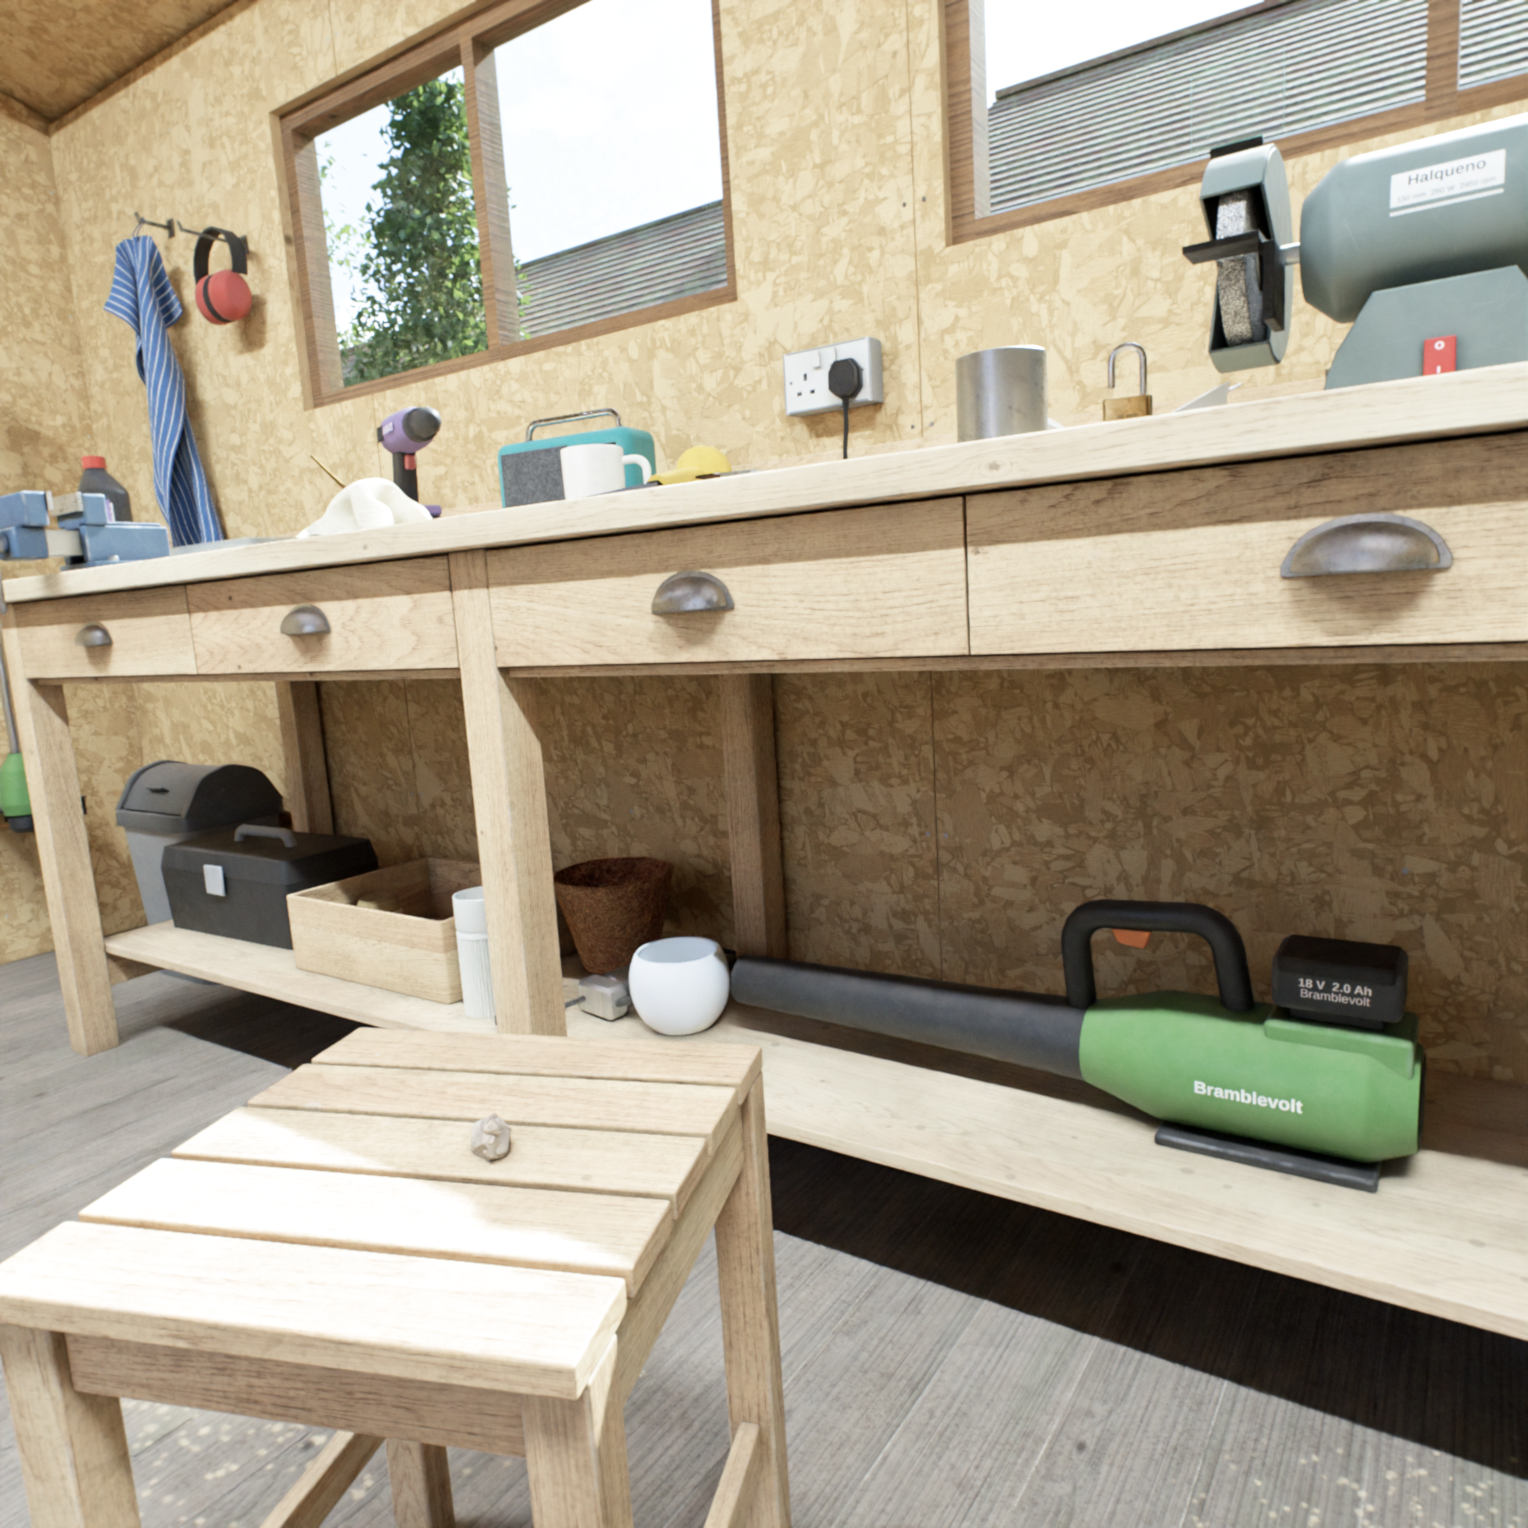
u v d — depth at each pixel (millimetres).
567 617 1162
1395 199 800
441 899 2049
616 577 1114
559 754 2035
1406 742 1253
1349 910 1315
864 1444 994
